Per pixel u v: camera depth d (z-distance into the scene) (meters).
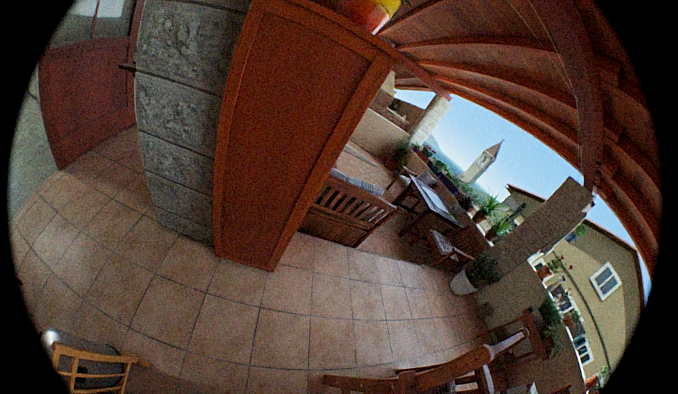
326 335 0.901
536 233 1.460
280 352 0.723
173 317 0.574
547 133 1.480
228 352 0.605
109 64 0.564
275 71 0.372
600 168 0.635
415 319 1.269
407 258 2.335
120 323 0.386
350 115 0.454
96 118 0.679
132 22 0.520
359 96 0.420
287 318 0.880
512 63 1.078
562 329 0.747
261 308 0.852
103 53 0.451
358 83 0.401
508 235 1.813
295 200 0.657
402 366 0.905
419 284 1.629
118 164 0.849
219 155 0.512
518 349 1.082
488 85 2.000
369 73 0.380
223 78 0.412
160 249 0.747
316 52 0.349
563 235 1.138
